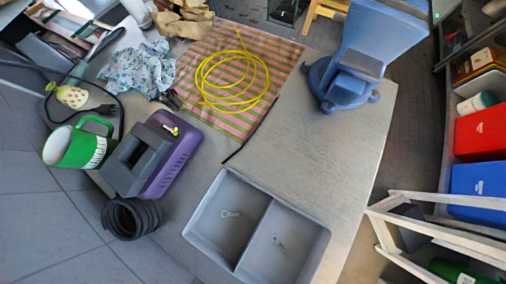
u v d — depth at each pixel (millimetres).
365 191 233
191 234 215
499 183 546
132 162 223
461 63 1027
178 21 356
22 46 686
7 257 102
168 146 223
